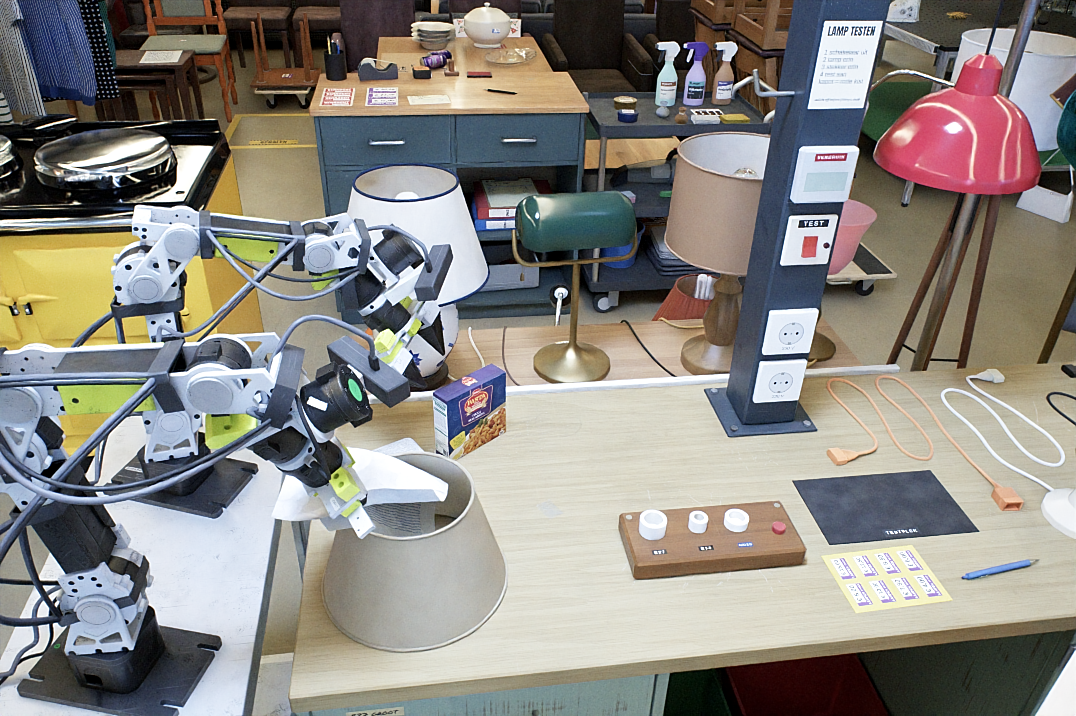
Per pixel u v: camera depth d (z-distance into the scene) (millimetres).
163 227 1141
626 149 4291
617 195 1672
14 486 880
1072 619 1198
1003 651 1418
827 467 1452
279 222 1246
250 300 2965
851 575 1242
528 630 1143
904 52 8057
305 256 1216
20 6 3754
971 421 1577
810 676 1941
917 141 1296
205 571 1231
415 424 1521
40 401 825
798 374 1475
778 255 1353
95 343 2420
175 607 1175
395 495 1081
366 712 1114
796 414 1570
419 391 1741
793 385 1486
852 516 1348
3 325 2329
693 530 1260
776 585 1223
